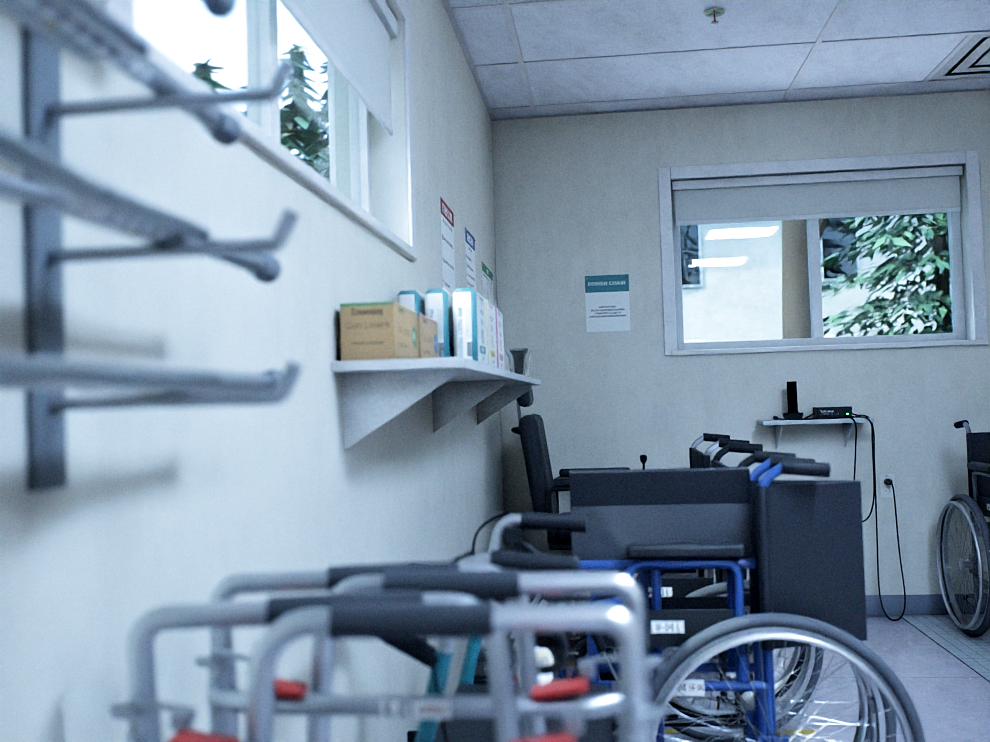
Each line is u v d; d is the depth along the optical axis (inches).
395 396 77.31
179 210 48.65
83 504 38.81
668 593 97.72
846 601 83.20
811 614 82.50
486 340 101.65
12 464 34.26
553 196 191.76
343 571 43.49
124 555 41.94
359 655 79.87
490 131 191.01
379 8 99.02
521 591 41.68
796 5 141.22
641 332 189.00
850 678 142.96
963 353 182.08
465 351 94.88
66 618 37.30
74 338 38.58
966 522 181.08
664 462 187.73
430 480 114.26
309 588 43.46
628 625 34.41
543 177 192.11
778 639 79.00
